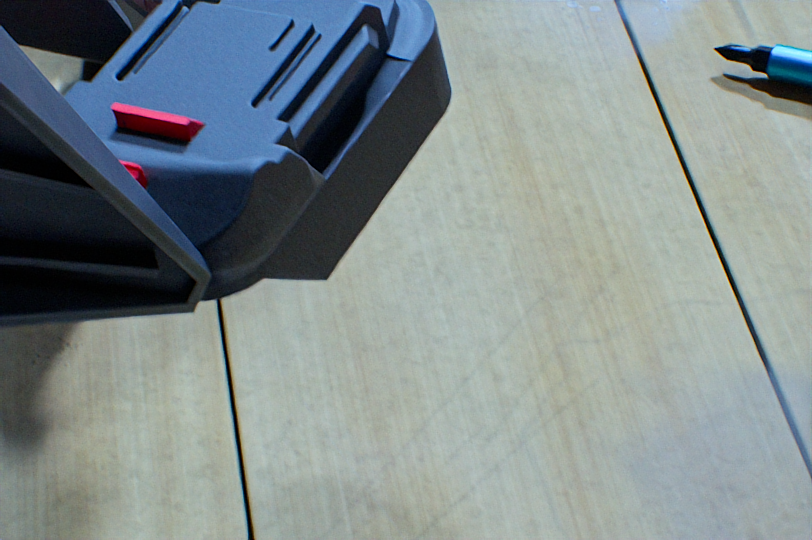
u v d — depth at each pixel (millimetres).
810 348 575
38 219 388
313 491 548
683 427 557
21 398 579
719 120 650
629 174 634
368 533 537
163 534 540
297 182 426
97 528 543
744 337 580
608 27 689
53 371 586
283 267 430
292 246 431
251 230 414
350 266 611
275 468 555
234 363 585
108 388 580
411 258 612
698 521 533
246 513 556
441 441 558
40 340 595
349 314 596
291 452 559
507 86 669
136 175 414
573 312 592
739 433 554
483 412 565
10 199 382
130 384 580
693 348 578
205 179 413
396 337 588
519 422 562
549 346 582
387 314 595
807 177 627
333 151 445
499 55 681
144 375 583
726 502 537
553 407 565
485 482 547
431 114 477
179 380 580
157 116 429
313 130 436
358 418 566
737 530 530
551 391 569
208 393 576
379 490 547
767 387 566
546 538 532
